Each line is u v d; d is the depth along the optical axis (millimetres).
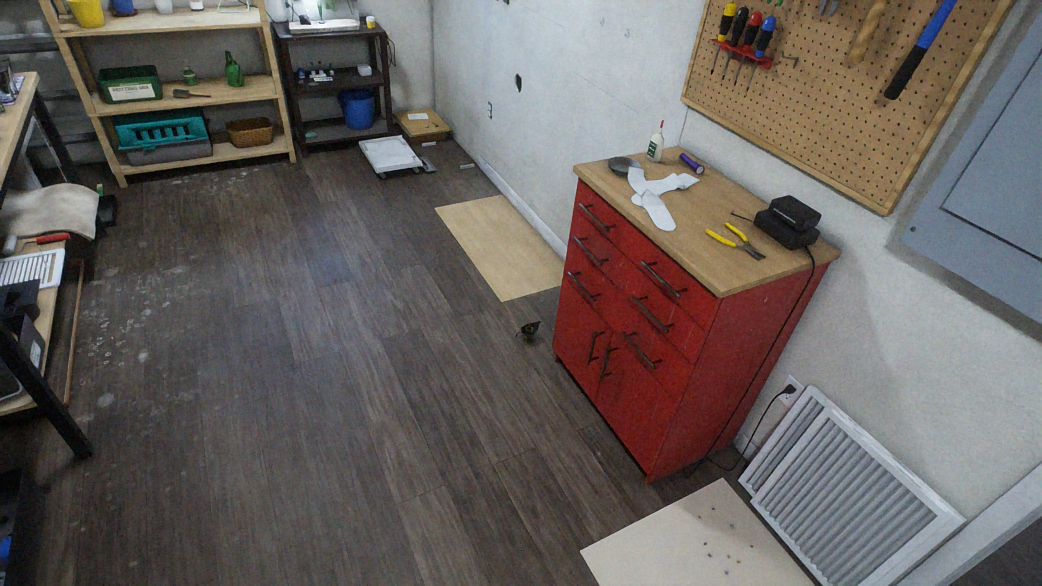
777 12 1510
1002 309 1228
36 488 1719
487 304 2650
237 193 3243
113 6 2903
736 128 1724
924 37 1165
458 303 2640
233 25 2967
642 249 1616
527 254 2986
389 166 3421
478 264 2886
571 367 2224
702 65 1787
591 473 1986
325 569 1667
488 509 1853
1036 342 1186
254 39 3398
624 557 1756
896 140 1319
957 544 1437
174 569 1635
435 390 2225
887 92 1245
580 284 1912
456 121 3890
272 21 3385
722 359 1619
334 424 2066
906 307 1416
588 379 2119
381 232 3045
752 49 1608
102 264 2667
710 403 1780
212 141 3506
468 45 3398
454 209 3281
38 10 2866
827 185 1527
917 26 1221
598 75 2319
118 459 1892
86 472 1847
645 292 1655
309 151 3708
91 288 2533
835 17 1375
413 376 2273
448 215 3226
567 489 1931
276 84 3244
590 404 2228
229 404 2100
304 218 3095
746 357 1692
